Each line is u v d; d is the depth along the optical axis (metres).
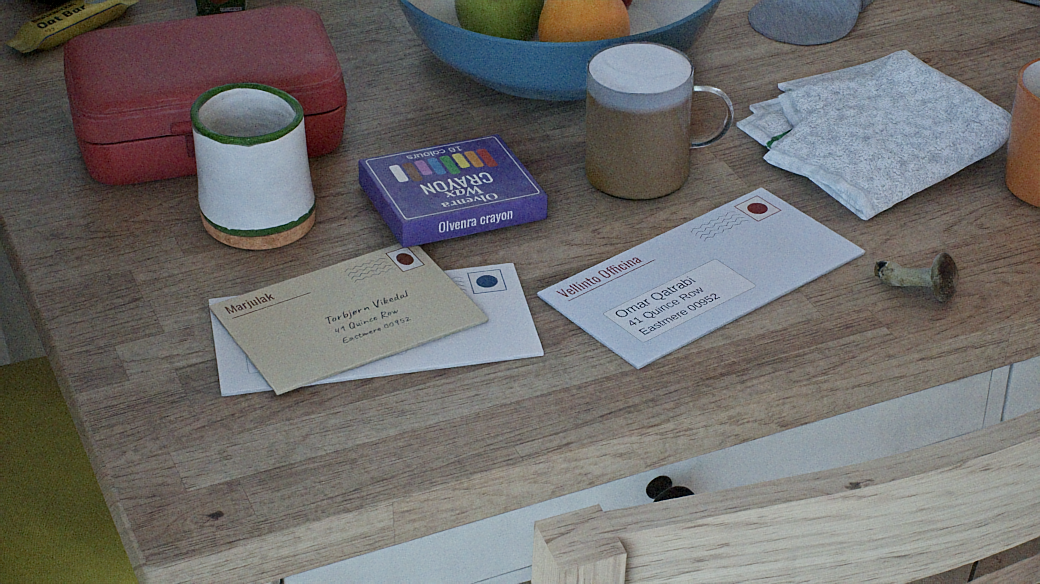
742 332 1.428
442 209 1.504
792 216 1.539
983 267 1.490
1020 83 1.517
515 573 1.432
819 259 1.494
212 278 1.482
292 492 1.295
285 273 1.487
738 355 1.407
